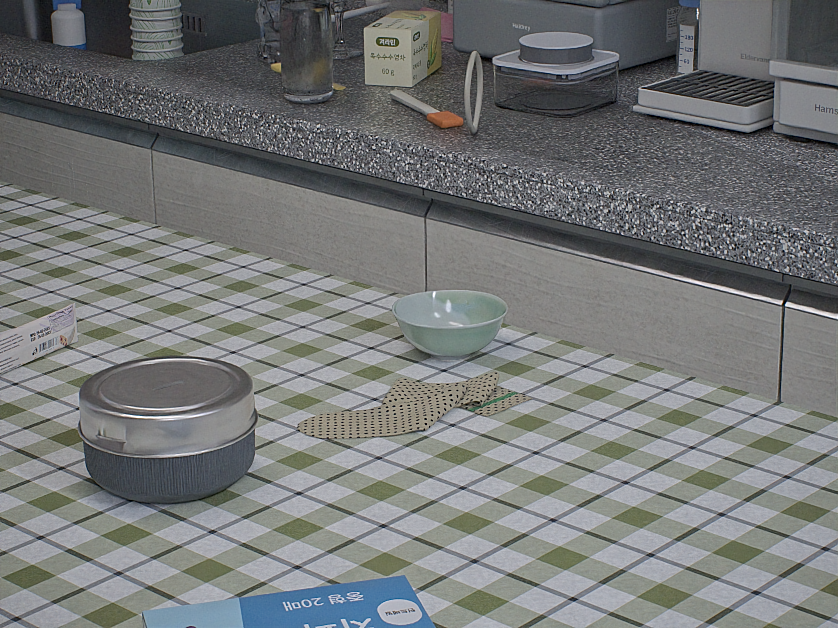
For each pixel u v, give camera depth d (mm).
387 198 2442
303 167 2518
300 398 1991
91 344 2146
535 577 1619
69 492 1788
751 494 1762
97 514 1744
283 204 2563
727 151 2302
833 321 2039
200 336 2164
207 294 2296
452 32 2932
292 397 1994
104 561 1658
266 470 1827
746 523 1707
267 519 1729
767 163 2250
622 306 2224
